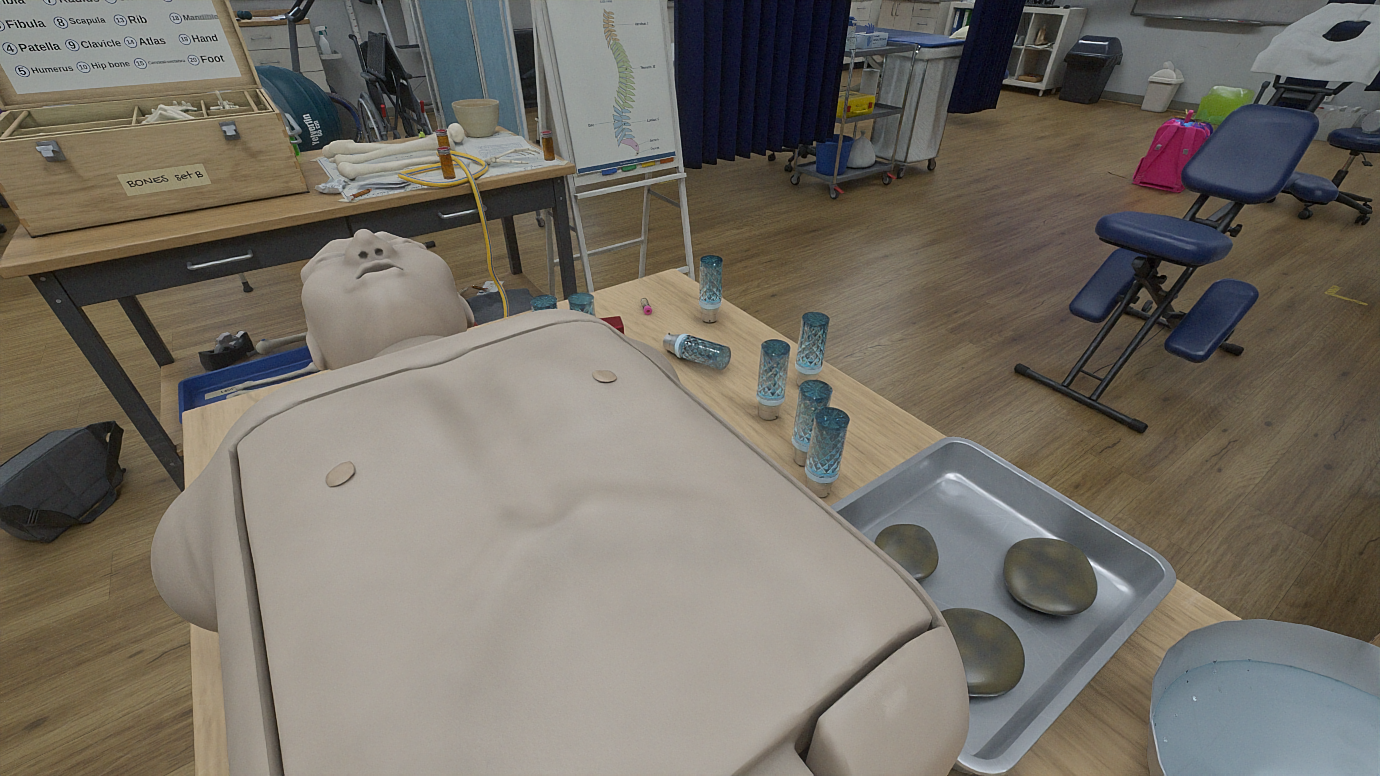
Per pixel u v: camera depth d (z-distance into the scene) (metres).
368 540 0.292
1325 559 1.634
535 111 6.276
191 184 1.493
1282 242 3.449
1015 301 2.851
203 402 1.824
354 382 0.400
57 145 1.328
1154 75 6.221
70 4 1.542
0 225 3.486
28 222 1.362
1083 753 0.400
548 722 0.231
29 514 1.579
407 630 0.253
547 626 0.261
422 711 0.226
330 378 0.405
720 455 0.345
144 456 1.957
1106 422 2.112
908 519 0.562
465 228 3.592
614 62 2.033
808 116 3.396
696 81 2.848
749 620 0.265
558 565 0.282
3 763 1.214
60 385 2.277
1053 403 2.201
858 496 0.535
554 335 0.439
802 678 0.245
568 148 2.050
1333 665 0.383
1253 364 2.416
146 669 1.375
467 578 0.271
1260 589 1.556
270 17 5.010
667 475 0.329
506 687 0.238
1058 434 2.059
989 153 4.988
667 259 3.234
